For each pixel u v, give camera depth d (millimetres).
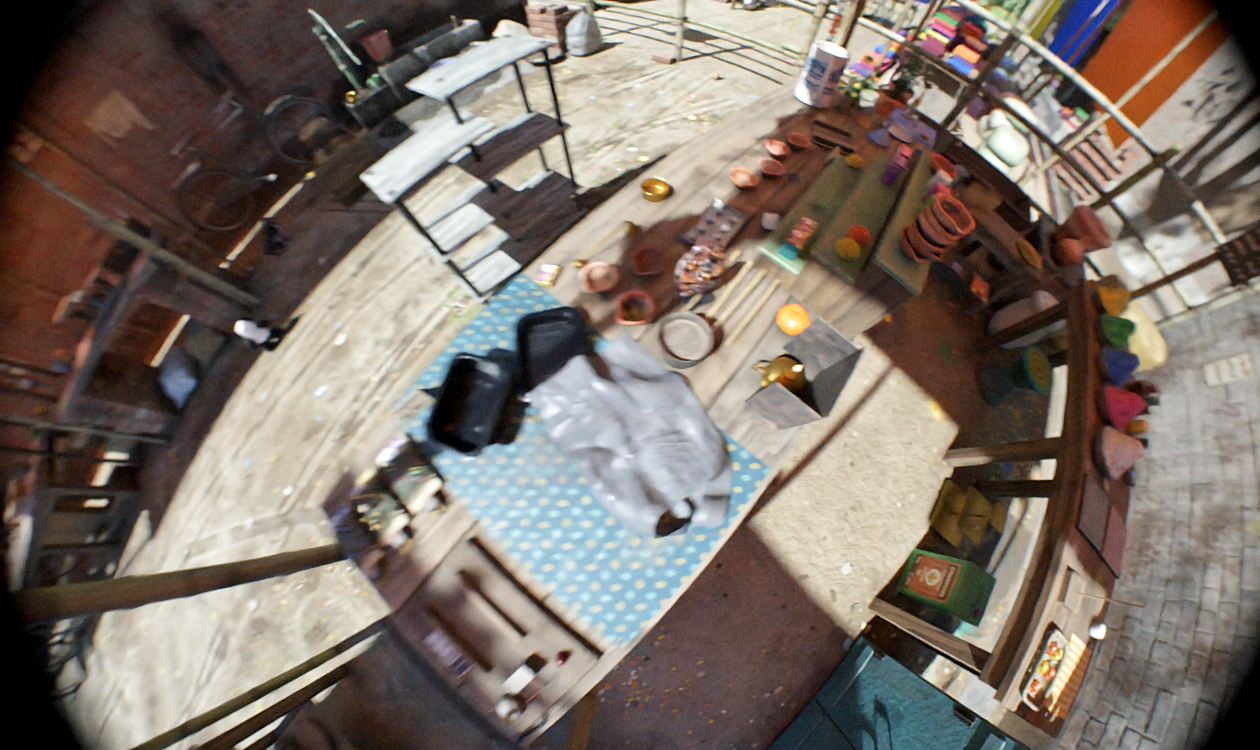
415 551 492
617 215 731
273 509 1183
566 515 525
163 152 993
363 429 1355
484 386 595
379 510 499
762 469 551
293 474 1256
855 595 1132
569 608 473
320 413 1373
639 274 640
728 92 2278
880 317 524
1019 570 1085
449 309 1567
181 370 1283
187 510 1101
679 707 990
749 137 850
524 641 435
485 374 602
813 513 1261
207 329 1376
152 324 1477
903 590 1081
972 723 421
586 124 2077
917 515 1235
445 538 504
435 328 1532
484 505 526
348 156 1618
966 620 833
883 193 591
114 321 703
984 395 1404
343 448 1319
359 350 1494
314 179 2057
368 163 1778
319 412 1376
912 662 992
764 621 1115
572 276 675
